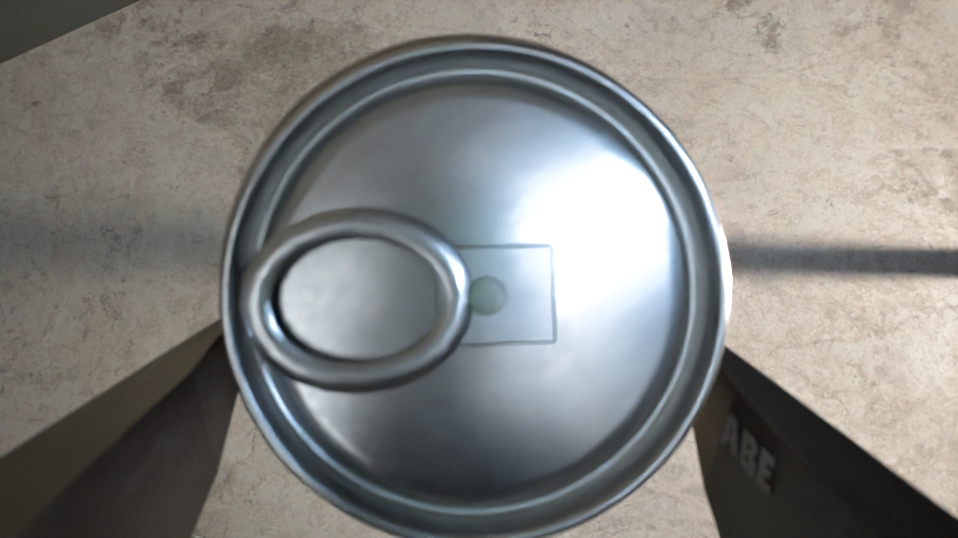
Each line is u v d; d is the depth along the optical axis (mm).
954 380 459
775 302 467
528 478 78
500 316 76
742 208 477
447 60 76
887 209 477
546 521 77
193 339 91
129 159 481
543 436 78
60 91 488
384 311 77
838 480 69
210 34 495
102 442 70
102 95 488
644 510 445
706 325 78
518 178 77
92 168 479
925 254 472
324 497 74
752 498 82
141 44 494
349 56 493
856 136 485
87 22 716
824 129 486
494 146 77
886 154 483
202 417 88
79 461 68
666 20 498
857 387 458
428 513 80
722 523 90
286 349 74
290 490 446
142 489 76
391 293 77
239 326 75
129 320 463
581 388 78
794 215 476
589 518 76
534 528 76
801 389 458
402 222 75
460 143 76
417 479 78
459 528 77
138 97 488
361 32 496
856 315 466
